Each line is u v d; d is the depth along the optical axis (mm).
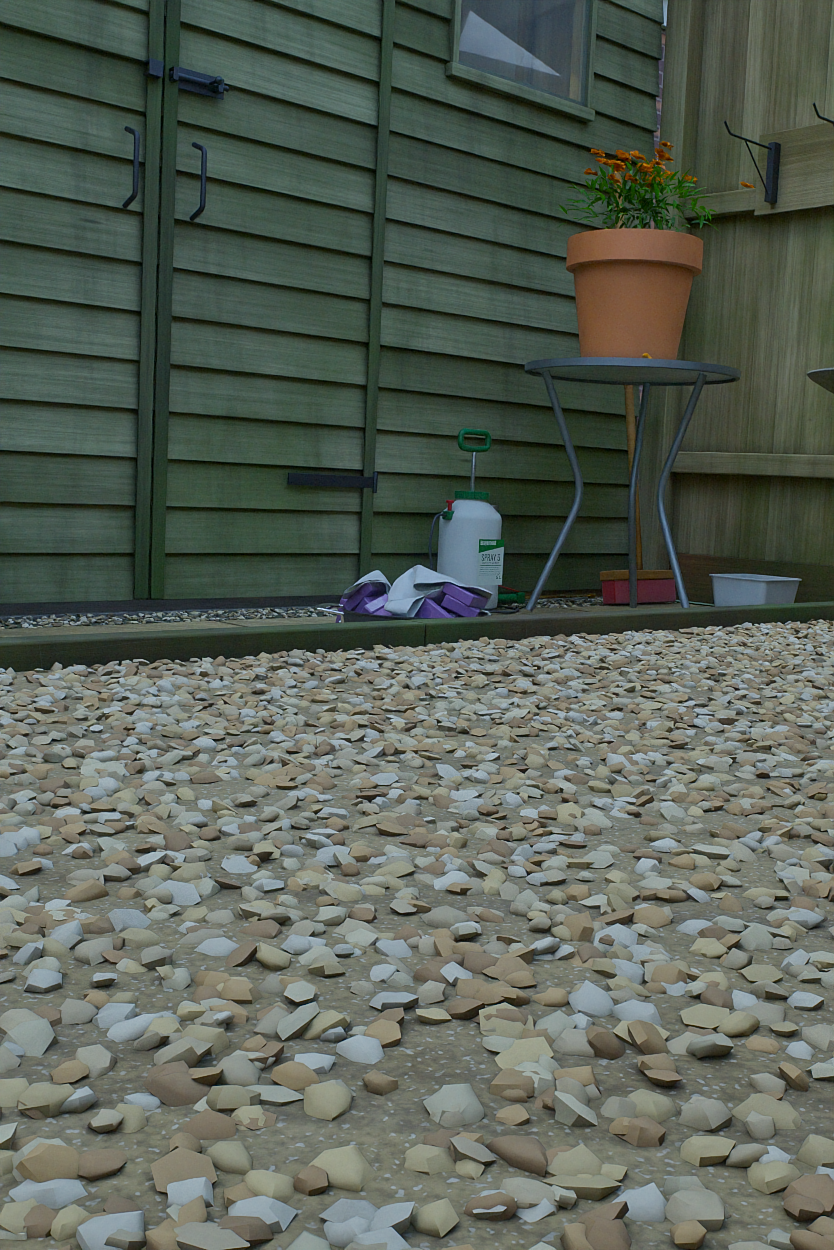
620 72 4235
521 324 4060
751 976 630
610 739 1203
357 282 3621
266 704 1323
